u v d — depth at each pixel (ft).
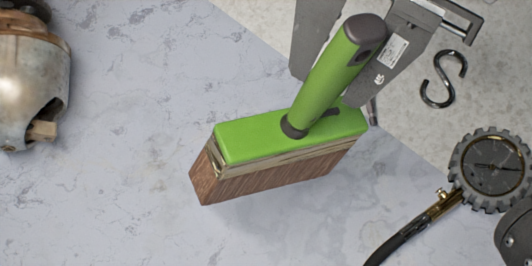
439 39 3.667
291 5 3.705
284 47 3.655
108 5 3.699
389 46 2.742
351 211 3.473
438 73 3.611
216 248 3.432
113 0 3.705
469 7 3.705
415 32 2.731
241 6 3.703
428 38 2.731
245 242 3.439
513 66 3.637
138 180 3.502
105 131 3.555
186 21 3.681
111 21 3.680
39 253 3.425
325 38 2.756
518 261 2.310
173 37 3.662
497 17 3.694
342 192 3.493
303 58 2.771
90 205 3.475
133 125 3.562
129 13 3.690
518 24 3.686
